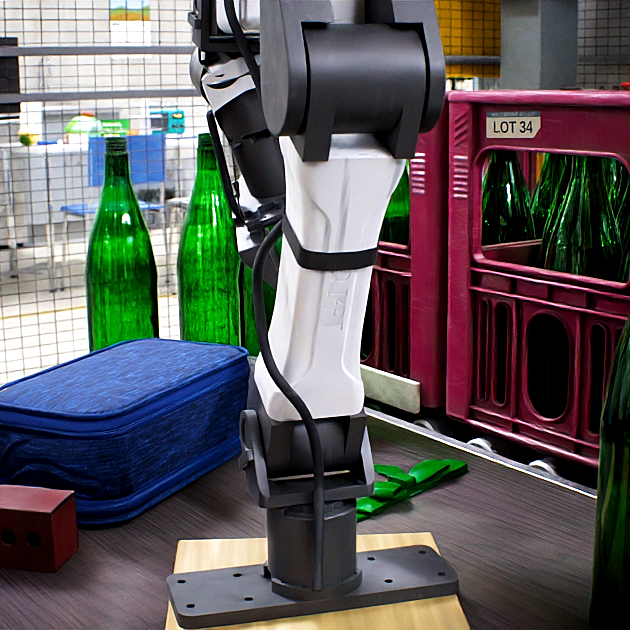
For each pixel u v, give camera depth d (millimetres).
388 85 600
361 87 596
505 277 1124
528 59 3468
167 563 874
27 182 7250
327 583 753
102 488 933
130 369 1048
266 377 738
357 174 631
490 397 1165
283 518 747
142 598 813
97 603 804
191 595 758
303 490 765
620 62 3586
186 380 1024
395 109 608
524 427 1129
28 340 4592
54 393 970
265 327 707
